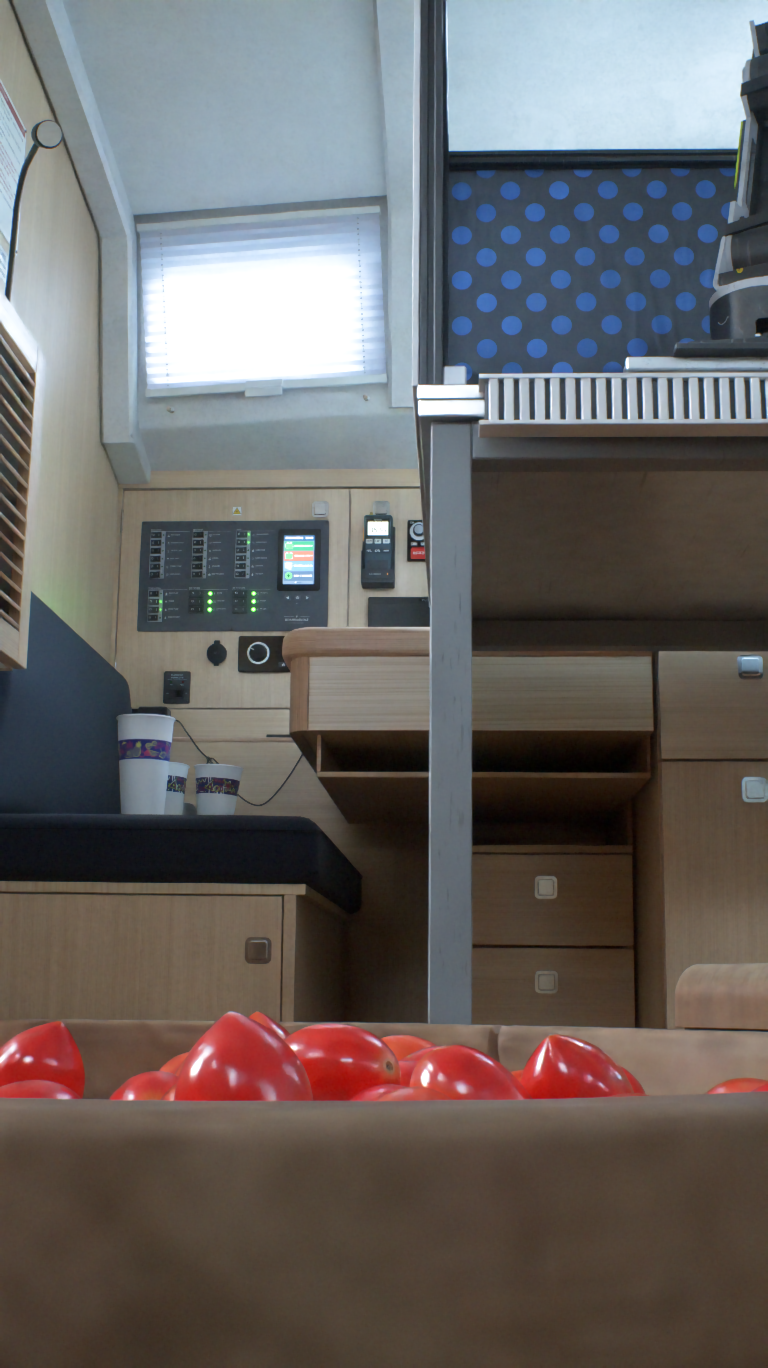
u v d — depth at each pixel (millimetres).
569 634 1939
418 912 2814
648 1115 192
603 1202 187
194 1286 173
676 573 1720
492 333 2073
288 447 3015
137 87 2569
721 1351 189
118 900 1966
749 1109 199
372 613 3002
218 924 1954
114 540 3059
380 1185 179
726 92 2567
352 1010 2771
